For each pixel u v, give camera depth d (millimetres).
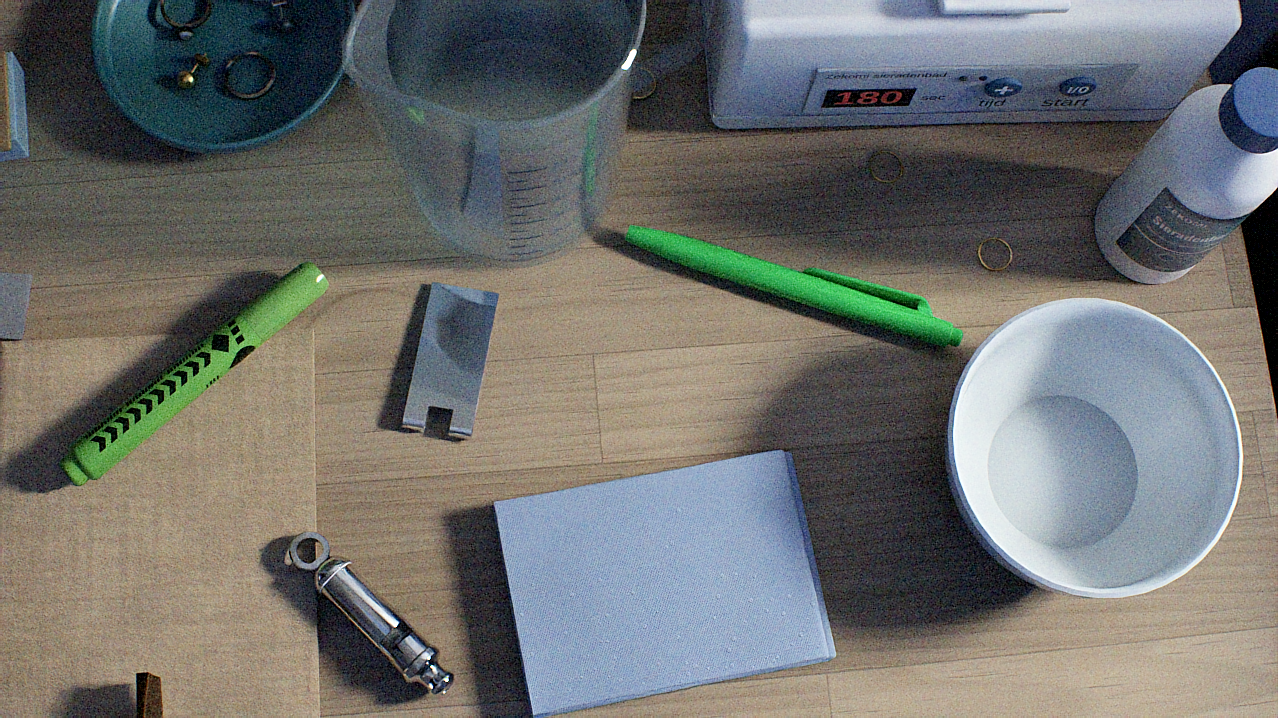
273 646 676
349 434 705
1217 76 1225
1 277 709
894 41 665
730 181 742
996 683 694
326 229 727
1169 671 699
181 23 743
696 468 697
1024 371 709
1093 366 711
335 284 721
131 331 710
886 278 735
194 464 693
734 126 736
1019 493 708
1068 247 744
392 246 726
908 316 719
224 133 726
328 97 723
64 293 713
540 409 712
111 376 700
